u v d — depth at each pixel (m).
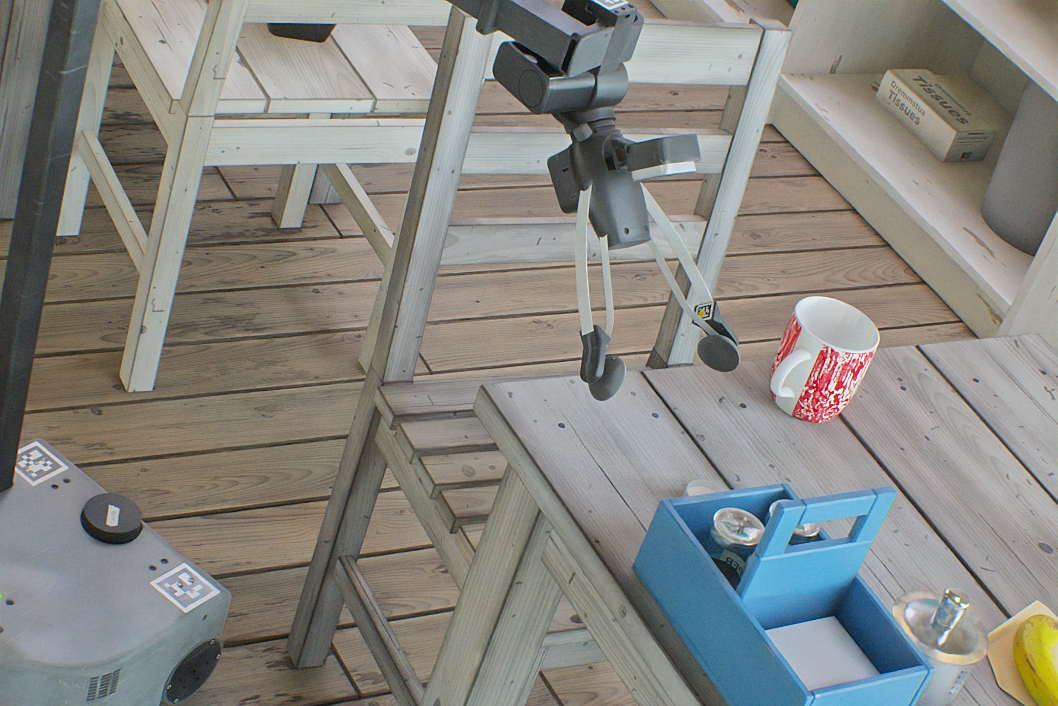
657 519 1.617
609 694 2.654
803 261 3.706
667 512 1.605
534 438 1.757
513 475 1.825
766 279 3.617
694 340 2.462
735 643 1.541
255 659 2.522
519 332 3.264
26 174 2.144
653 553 1.626
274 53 2.800
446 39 2.103
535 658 1.936
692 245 2.381
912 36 4.150
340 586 2.421
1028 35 3.562
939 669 1.588
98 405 2.827
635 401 1.844
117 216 2.884
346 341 3.112
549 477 1.720
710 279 2.420
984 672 1.677
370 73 2.831
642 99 4.039
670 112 4.030
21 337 2.254
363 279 3.259
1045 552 1.840
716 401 1.884
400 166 3.570
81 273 3.056
